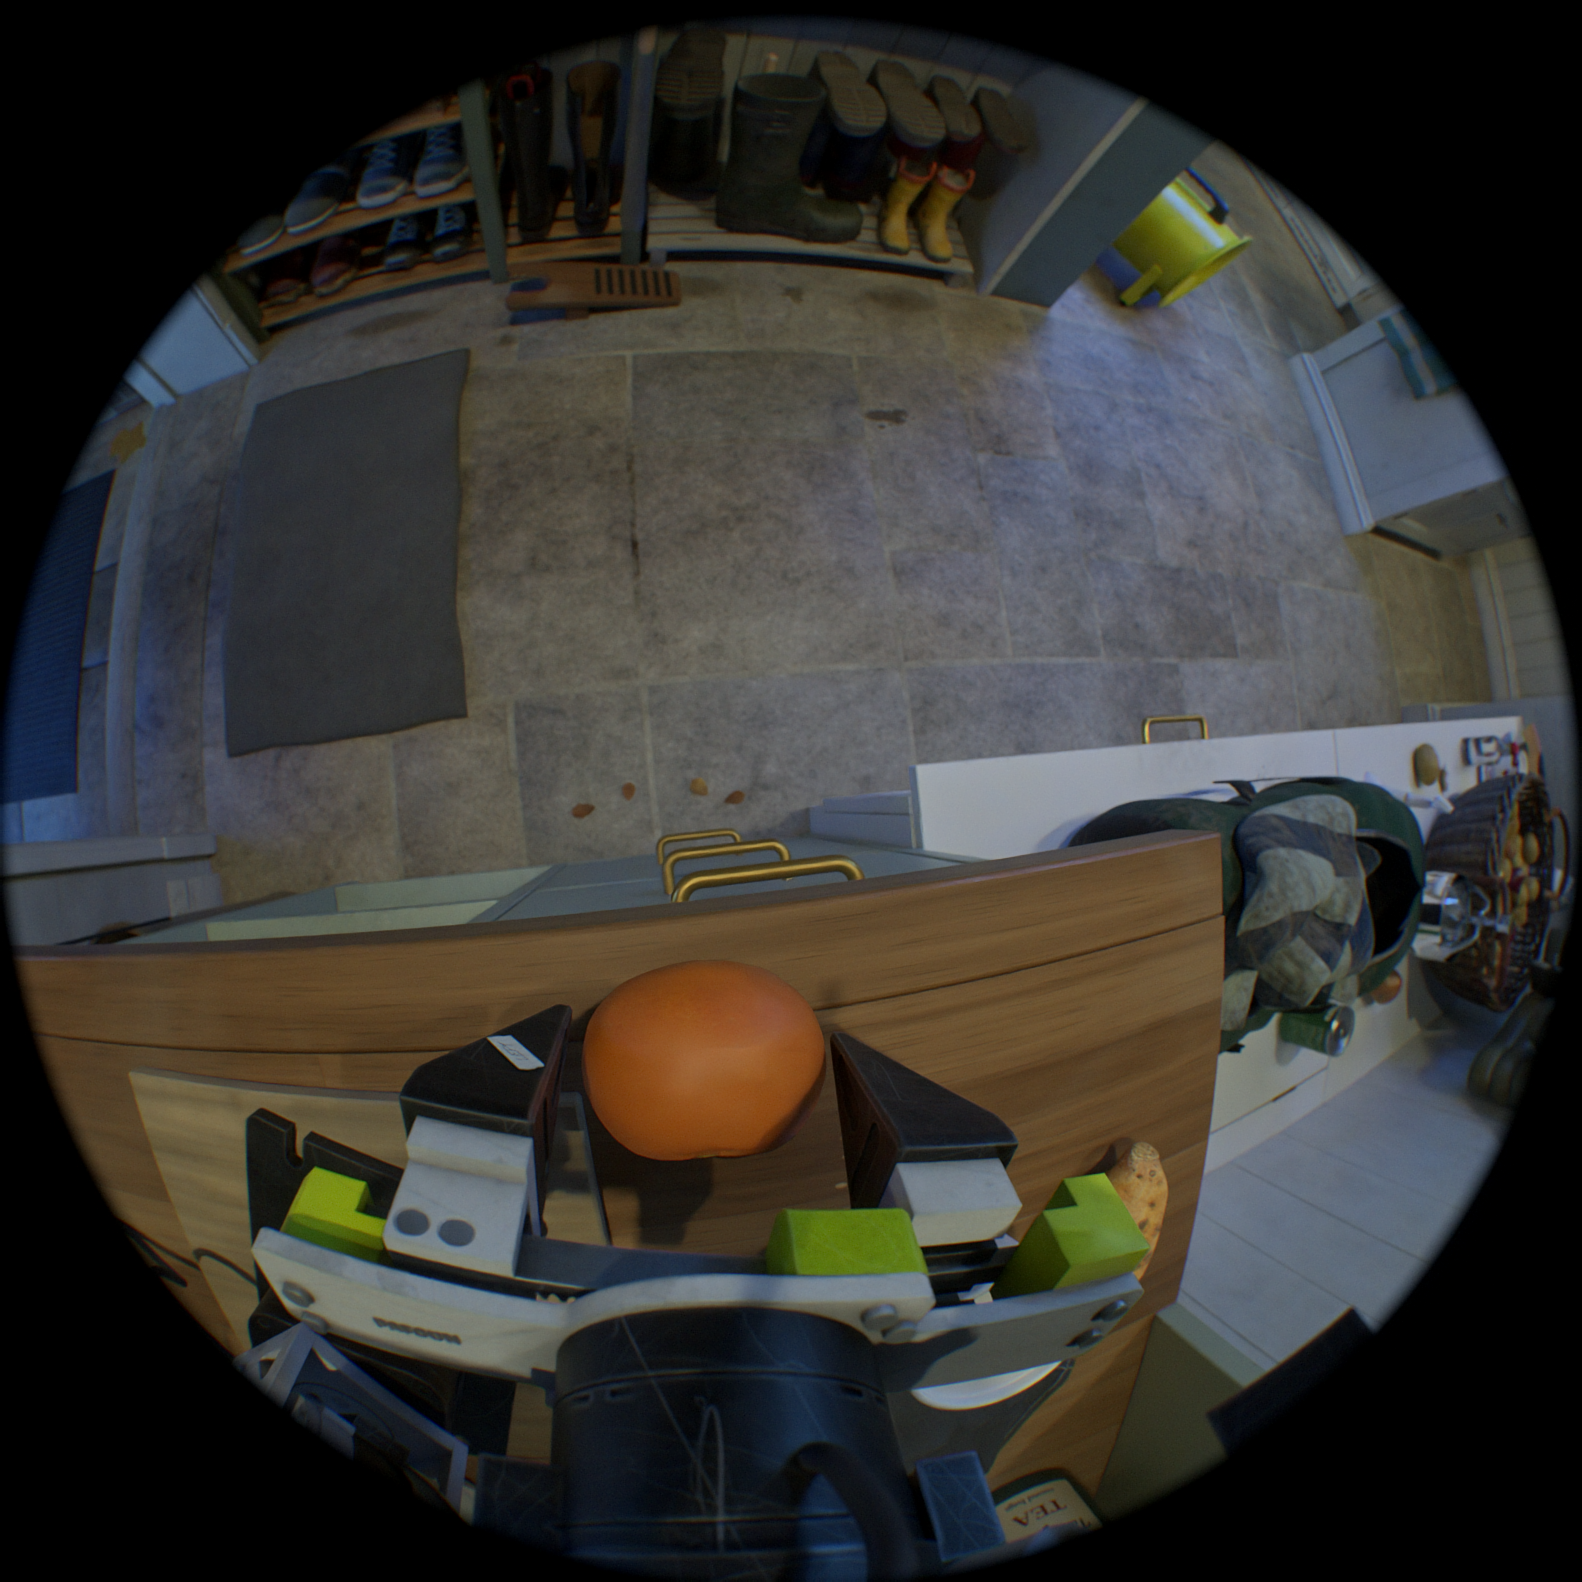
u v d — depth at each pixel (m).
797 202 1.002
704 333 1.147
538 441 1.087
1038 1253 0.108
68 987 0.185
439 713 1.047
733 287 1.158
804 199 1.002
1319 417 1.469
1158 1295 0.300
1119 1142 0.288
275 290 0.831
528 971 0.237
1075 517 1.301
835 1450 0.054
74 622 0.852
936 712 1.229
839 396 1.200
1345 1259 0.494
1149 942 0.290
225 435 0.940
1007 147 0.831
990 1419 0.245
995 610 1.256
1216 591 1.383
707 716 1.149
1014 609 1.264
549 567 1.095
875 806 0.837
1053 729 1.278
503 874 0.982
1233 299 1.483
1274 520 1.447
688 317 1.140
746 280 1.164
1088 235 1.005
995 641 1.255
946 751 1.232
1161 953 0.291
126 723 0.903
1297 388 1.511
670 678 1.137
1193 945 0.296
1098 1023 0.284
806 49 0.740
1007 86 0.813
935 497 1.235
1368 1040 0.893
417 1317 0.078
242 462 0.945
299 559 0.988
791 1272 0.089
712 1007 0.157
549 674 1.097
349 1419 0.116
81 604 0.856
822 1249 0.093
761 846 0.571
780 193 0.969
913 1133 0.126
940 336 1.248
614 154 1.014
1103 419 1.328
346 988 0.222
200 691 0.953
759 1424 0.061
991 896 0.273
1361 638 1.525
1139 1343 0.299
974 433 1.256
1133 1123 0.290
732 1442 0.058
